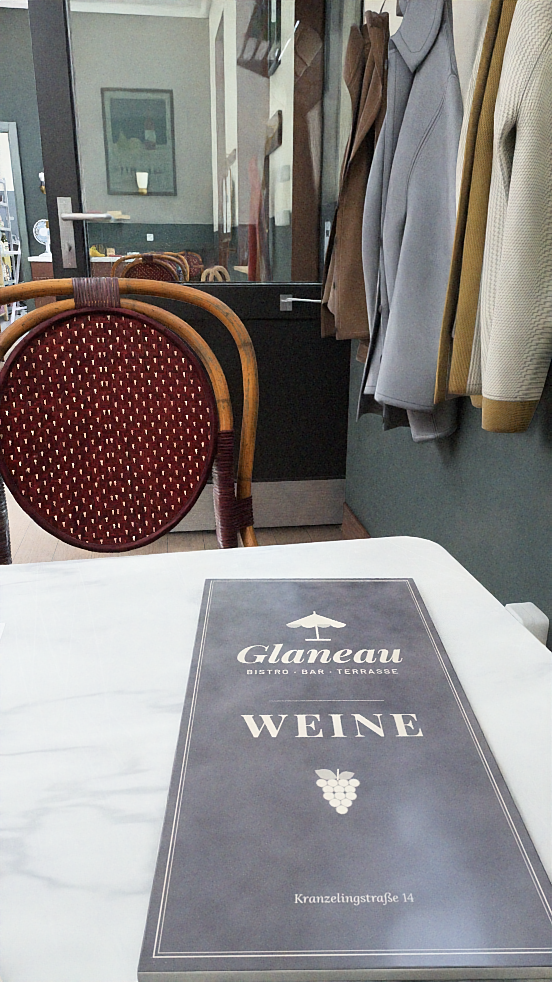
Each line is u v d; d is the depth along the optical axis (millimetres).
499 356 1025
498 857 274
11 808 304
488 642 434
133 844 286
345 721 352
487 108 990
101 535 979
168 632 443
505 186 963
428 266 1345
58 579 513
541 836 291
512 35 920
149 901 255
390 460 1947
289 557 551
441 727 348
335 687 379
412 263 1338
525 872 267
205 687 378
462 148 1063
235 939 241
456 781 312
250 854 274
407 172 1326
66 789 315
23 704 373
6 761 332
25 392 927
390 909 252
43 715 364
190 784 310
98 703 374
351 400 2325
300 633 431
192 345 974
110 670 403
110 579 513
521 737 350
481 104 994
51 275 7166
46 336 931
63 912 257
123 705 373
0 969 236
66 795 311
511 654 421
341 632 433
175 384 981
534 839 290
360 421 2229
